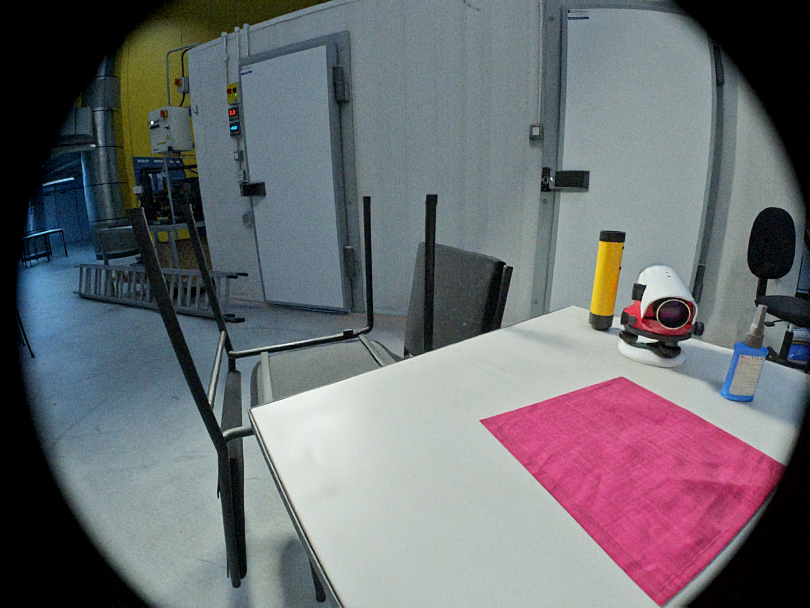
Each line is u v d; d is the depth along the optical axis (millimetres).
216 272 2829
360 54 2327
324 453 296
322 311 3019
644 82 1723
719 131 1737
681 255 1923
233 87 2694
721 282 1995
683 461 266
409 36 2185
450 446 303
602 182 1961
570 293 2213
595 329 558
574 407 352
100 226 6314
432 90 2251
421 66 2224
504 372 429
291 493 252
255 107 2574
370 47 2290
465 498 248
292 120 2504
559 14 1838
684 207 1844
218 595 778
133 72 6178
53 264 6510
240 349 2272
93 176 6001
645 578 176
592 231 2061
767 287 1895
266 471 1231
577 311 648
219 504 1073
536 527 221
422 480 266
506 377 417
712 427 304
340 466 281
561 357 465
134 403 1625
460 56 2126
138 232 450
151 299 3502
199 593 774
